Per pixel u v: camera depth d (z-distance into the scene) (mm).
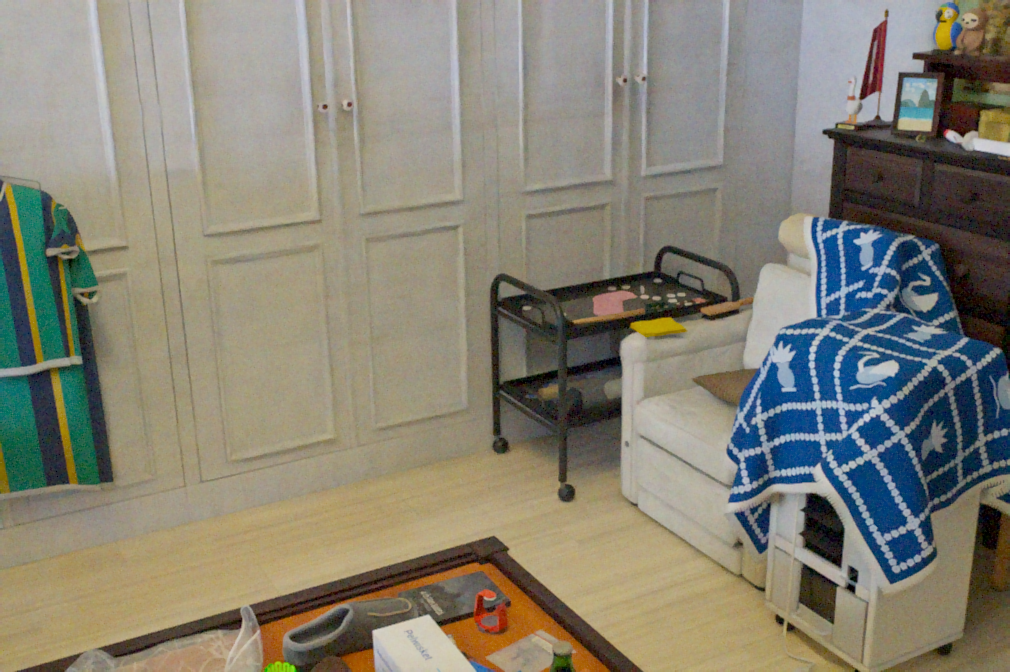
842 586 2598
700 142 3931
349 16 3207
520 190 3640
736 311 3460
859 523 2415
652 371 3305
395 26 3293
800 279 3234
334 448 3571
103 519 3274
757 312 3370
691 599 2979
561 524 3365
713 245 4078
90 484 3128
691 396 3283
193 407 3313
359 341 3512
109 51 2943
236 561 3195
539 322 3490
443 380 3695
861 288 2970
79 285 2928
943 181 3092
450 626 2311
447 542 3277
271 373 3400
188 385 3287
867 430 2358
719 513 3036
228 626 2304
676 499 3193
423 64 3366
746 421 2833
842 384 2446
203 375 3301
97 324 3116
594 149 3732
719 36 3849
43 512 3185
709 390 3221
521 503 3493
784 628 2732
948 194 3085
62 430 3064
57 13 2860
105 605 2995
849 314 2707
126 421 3228
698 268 4079
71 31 2887
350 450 3600
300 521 3407
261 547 3266
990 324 3047
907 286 3018
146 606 2988
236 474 3438
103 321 3122
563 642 1929
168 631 2277
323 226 3353
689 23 3777
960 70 3328
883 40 3375
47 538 3211
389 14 3275
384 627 2240
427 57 3366
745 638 2811
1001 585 2978
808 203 4129
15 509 3145
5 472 3054
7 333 2899
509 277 3532
